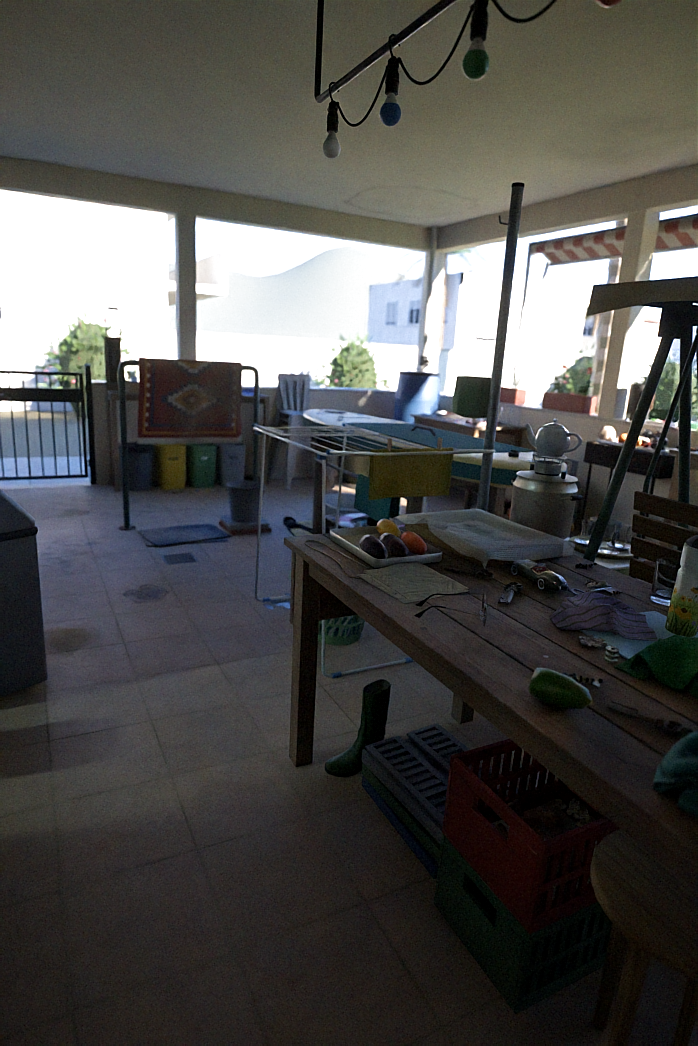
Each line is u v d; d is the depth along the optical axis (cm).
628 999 105.2
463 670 113.6
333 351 1274.5
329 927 146.3
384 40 273.3
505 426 553.8
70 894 150.7
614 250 510.6
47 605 313.2
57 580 346.2
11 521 218.7
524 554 175.3
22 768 193.9
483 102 333.0
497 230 580.3
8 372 528.3
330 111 150.8
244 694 243.5
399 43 125.2
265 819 179.1
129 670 256.0
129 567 372.8
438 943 143.8
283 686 251.0
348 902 153.4
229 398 454.9
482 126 367.3
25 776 190.5
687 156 395.2
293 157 448.2
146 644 279.0
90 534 431.4
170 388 434.5
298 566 187.4
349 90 328.0
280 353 1361.9
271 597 340.5
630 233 455.9
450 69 297.1
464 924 141.8
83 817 175.5
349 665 271.1
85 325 1055.5
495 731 228.7
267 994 130.0
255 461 479.9
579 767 89.7
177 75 321.2
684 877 80.9
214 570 376.3
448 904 147.2
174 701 235.8
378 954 140.3
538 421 552.1
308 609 189.0
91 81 334.2
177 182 535.7
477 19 102.5
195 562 388.2
